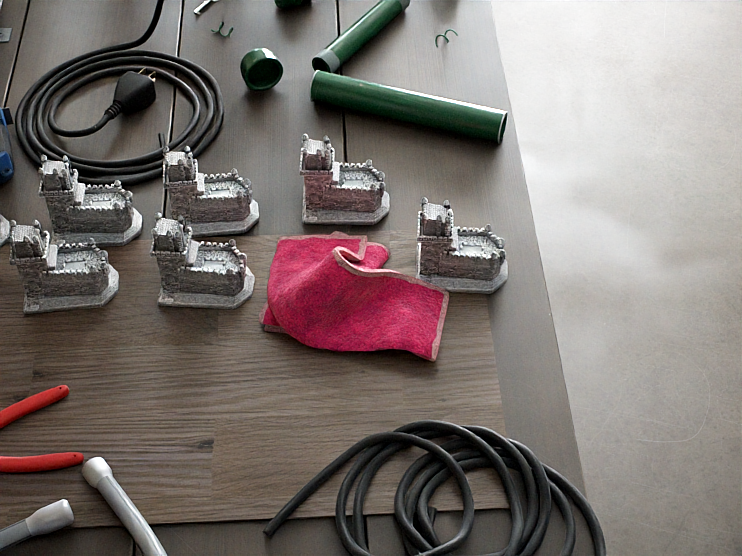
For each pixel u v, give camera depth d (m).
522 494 0.928
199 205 1.094
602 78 2.637
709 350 2.134
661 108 2.570
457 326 1.035
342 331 1.016
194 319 1.042
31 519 0.892
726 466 1.973
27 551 0.898
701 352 2.131
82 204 1.099
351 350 1.008
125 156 1.185
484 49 1.295
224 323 1.039
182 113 1.227
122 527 0.911
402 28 1.320
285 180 1.161
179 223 1.018
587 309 2.198
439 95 1.245
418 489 0.919
